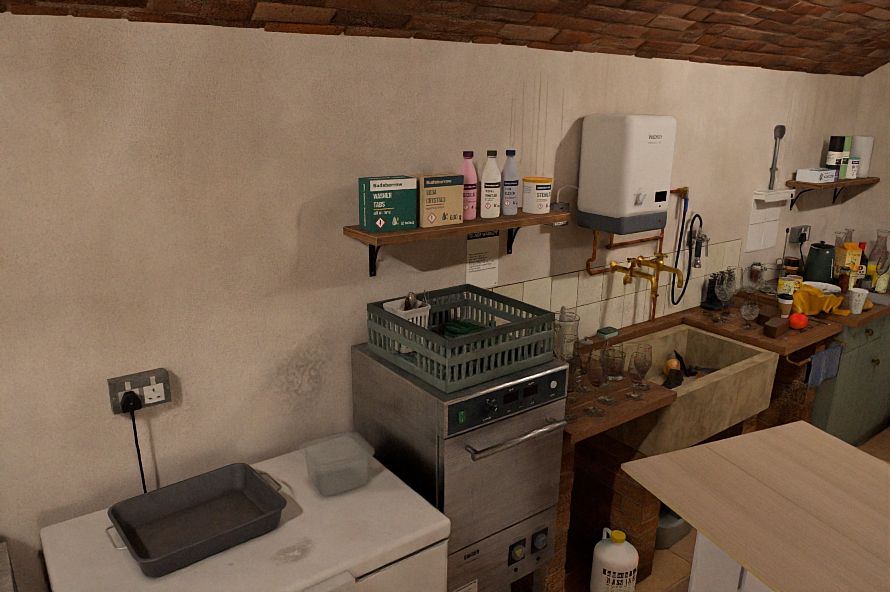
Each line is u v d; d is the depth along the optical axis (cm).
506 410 185.6
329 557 150.2
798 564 138.9
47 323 160.3
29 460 165.0
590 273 271.9
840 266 359.4
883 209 383.7
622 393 231.1
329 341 209.3
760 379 273.4
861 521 153.4
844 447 187.0
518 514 200.2
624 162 236.5
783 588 131.9
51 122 150.7
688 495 163.8
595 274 274.1
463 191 211.9
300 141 187.8
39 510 169.3
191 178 172.5
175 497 165.9
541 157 244.2
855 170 370.2
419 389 179.9
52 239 156.6
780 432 195.5
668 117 245.0
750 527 151.3
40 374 162.0
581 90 248.1
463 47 212.5
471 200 213.6
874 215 388.2
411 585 162.5
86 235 160.8
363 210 195.5
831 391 316.4
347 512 166.8
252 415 199.5
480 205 232.5
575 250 267.3
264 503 167.5
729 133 312.3
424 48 204.2
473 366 190.3
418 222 203.6
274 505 163.4
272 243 190.2
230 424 195.9
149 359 177.2
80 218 159.1
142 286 171.6
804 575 135.6
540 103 237.6
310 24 178.8
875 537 147.5
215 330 186.3
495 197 217.9
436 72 208.8
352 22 183.7
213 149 174.0
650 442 243.8
